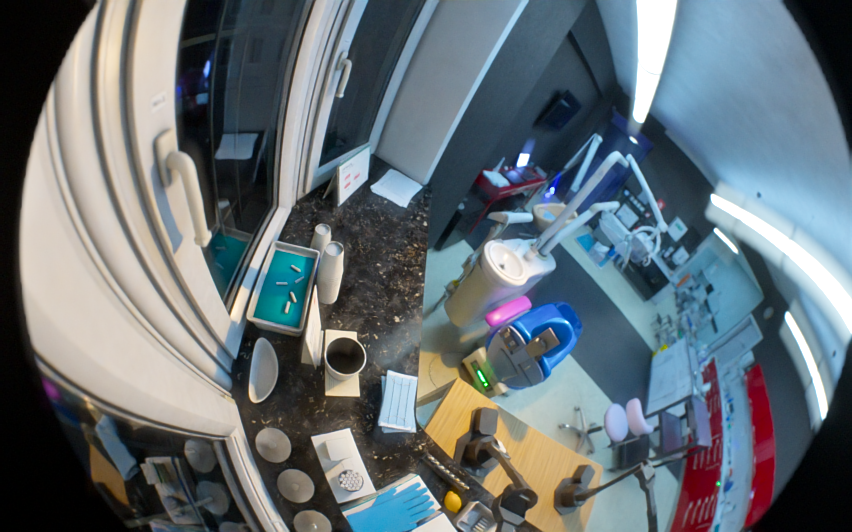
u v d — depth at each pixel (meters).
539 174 4.050
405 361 0.826
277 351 0.649
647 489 0.416
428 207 1.485
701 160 3.120
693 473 1.405
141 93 0.093
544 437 0.926
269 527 0.216
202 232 0.257
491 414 0.882
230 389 0.495
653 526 0.277
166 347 0.215
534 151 3.881
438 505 0.467
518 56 1.186
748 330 2.763
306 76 0.590
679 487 1.435
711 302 4.729
